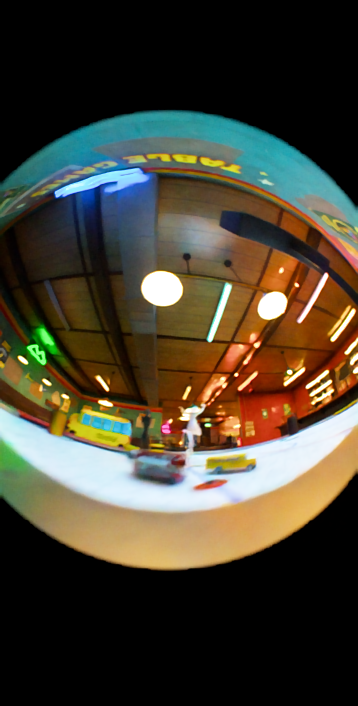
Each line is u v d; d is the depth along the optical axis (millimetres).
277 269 1589
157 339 2944
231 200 1033
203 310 2328
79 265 1754
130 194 900
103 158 293
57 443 260
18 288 1885
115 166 465
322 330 2298
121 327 2739
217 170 519
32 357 3023
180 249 1611
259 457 309
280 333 2556
